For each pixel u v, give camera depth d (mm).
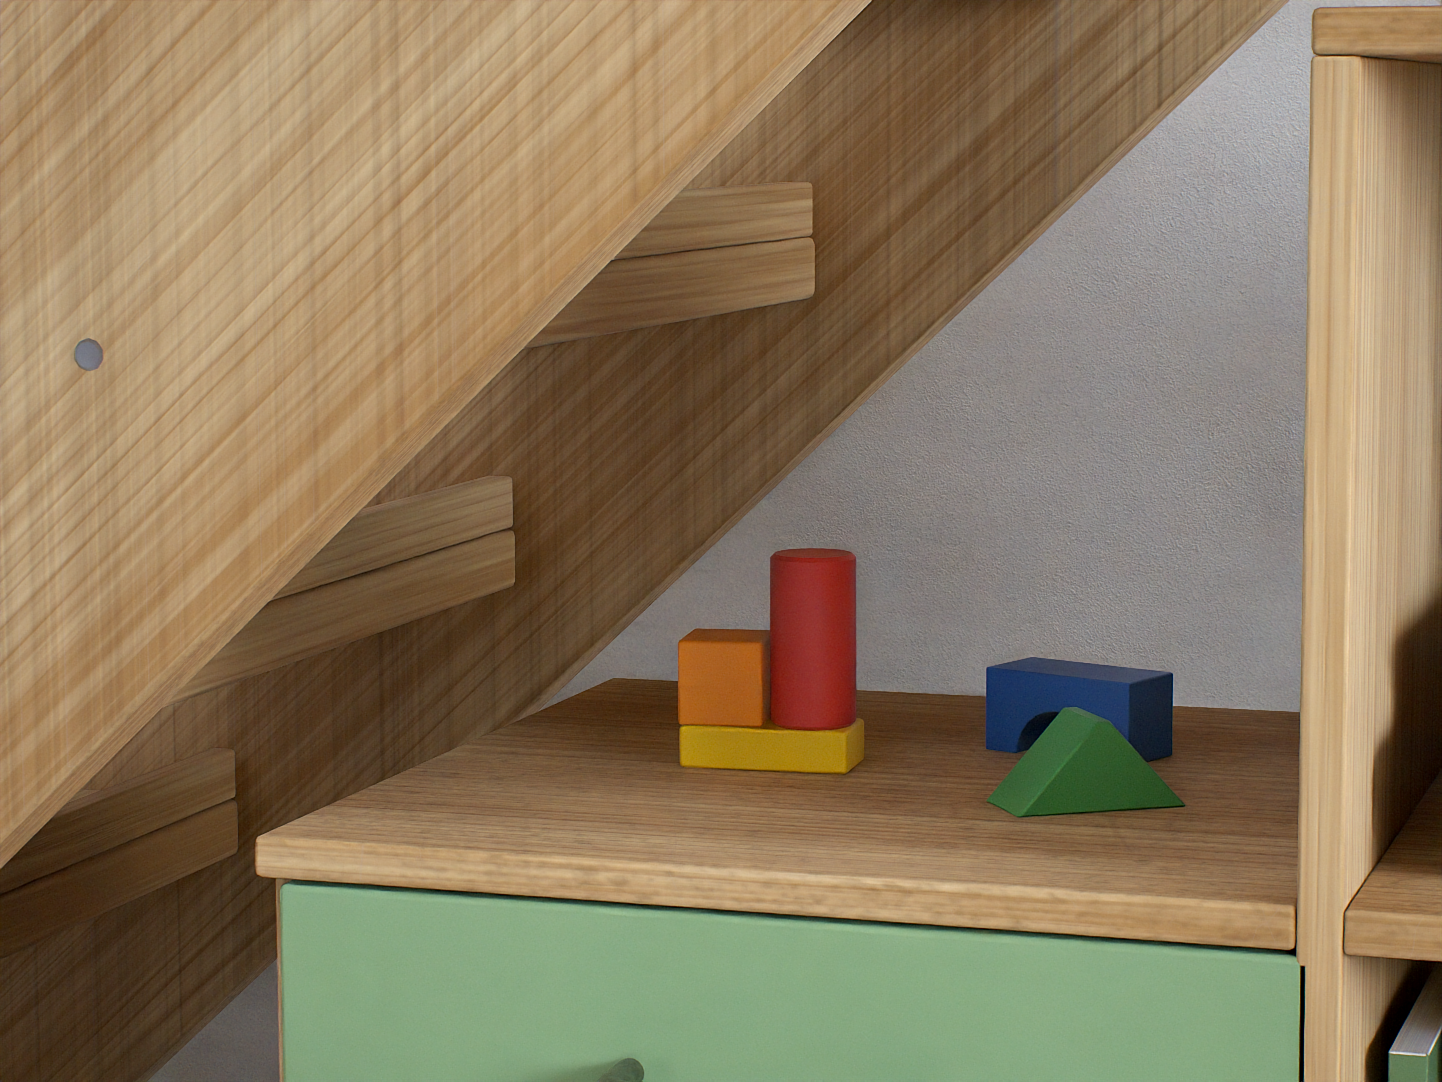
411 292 1422
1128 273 2239
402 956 1461
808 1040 1408
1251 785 1578
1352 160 1298
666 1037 1427
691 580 2358
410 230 1419
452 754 1662
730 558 2348
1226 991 1351
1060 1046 1375
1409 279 1452
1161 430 2245
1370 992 1414
